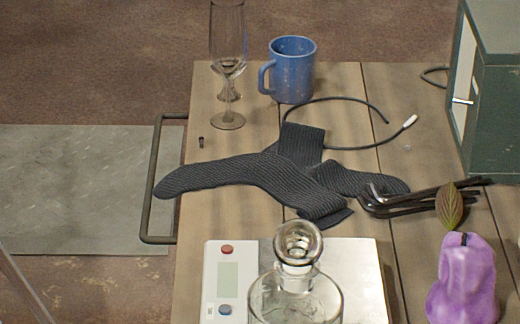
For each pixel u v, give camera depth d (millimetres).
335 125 1712
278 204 1528
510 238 1467
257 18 4050
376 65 1885
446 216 1468
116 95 3546
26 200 2923
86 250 2703
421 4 4171
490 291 1281
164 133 3322
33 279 2615
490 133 1520
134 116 3434
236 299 1293
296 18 4054
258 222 1491
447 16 4083
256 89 1808
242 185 1567
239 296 1297
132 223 2816
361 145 1663
